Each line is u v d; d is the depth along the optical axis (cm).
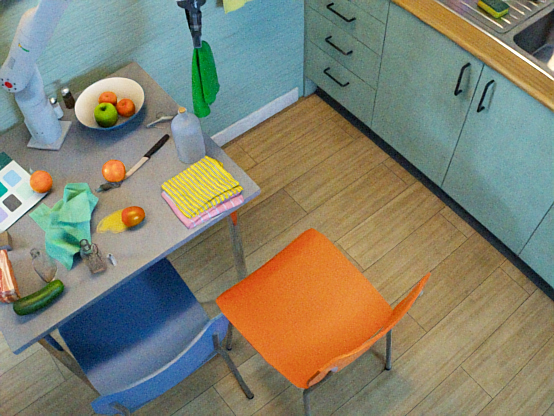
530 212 192.2
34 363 207.9
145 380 122.4
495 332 209.5
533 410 191.0
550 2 185.4
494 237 230.9
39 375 205.1
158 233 153.7
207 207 155.4
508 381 198.1
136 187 162.8
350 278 175.1
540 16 179.5
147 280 176.5
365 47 219.3
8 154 172.2
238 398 199.3
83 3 167.8
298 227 239.9
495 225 213.4
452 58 183.0
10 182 164.9
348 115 273.8
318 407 196.5
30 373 205.5
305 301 172.3
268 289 174.2
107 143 172.9
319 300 172.4
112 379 159.0
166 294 173.8
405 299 153.1
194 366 145.6
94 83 179.9
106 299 173.7
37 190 158.0
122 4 177.9
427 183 249.8
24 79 146.9
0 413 196.2
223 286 225.3
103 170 159.8
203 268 230.2
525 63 165.9
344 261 177.8
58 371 206.0
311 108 278.7
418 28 188.2
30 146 172.6
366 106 242.8
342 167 257.2
